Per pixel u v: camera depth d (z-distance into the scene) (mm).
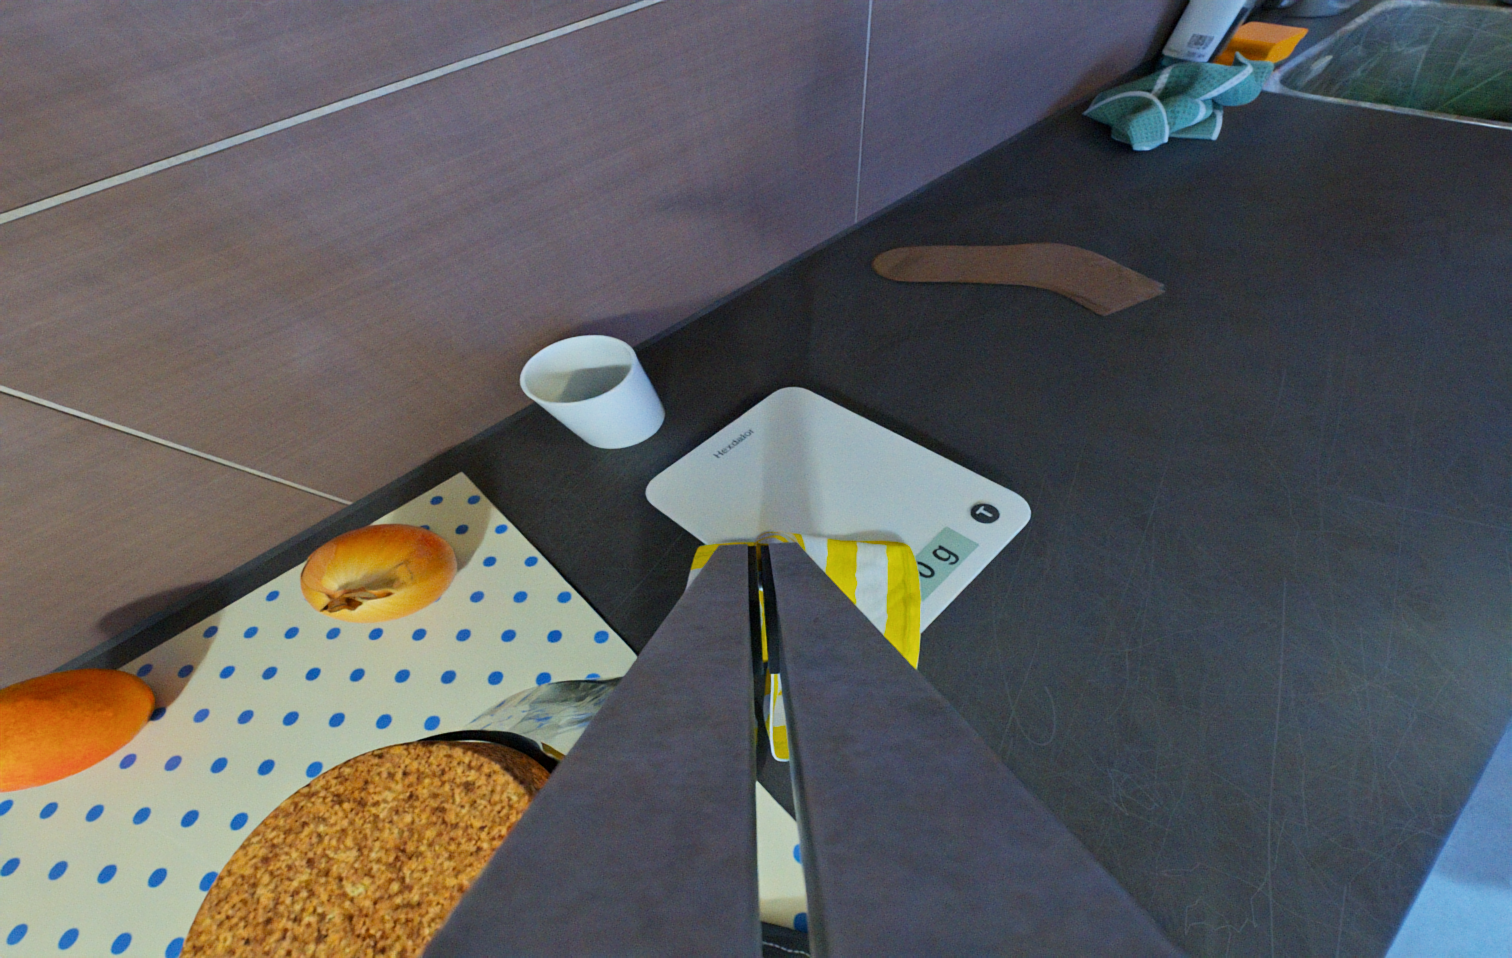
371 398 348
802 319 481
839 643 73
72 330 232
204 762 303
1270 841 237
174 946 254
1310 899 225
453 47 244
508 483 404
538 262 353
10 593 295
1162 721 268
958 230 538
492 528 378
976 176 595
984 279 482
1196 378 395
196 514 330
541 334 399
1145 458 359
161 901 265
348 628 343
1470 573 294
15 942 261
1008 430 384
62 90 186
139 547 322
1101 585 312
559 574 351
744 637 75
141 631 360
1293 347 403
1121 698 276
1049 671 287
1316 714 263
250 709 318
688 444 408
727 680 64
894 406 409
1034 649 295
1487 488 322
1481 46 736
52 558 295
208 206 231
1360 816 239
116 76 191
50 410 248
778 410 397
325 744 302
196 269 244
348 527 395
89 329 236
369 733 303
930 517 331
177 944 254
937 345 443
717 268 471
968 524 326
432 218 292
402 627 340
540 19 258
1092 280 465
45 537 285
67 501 280
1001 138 621
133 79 193
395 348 334
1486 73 750
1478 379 369
